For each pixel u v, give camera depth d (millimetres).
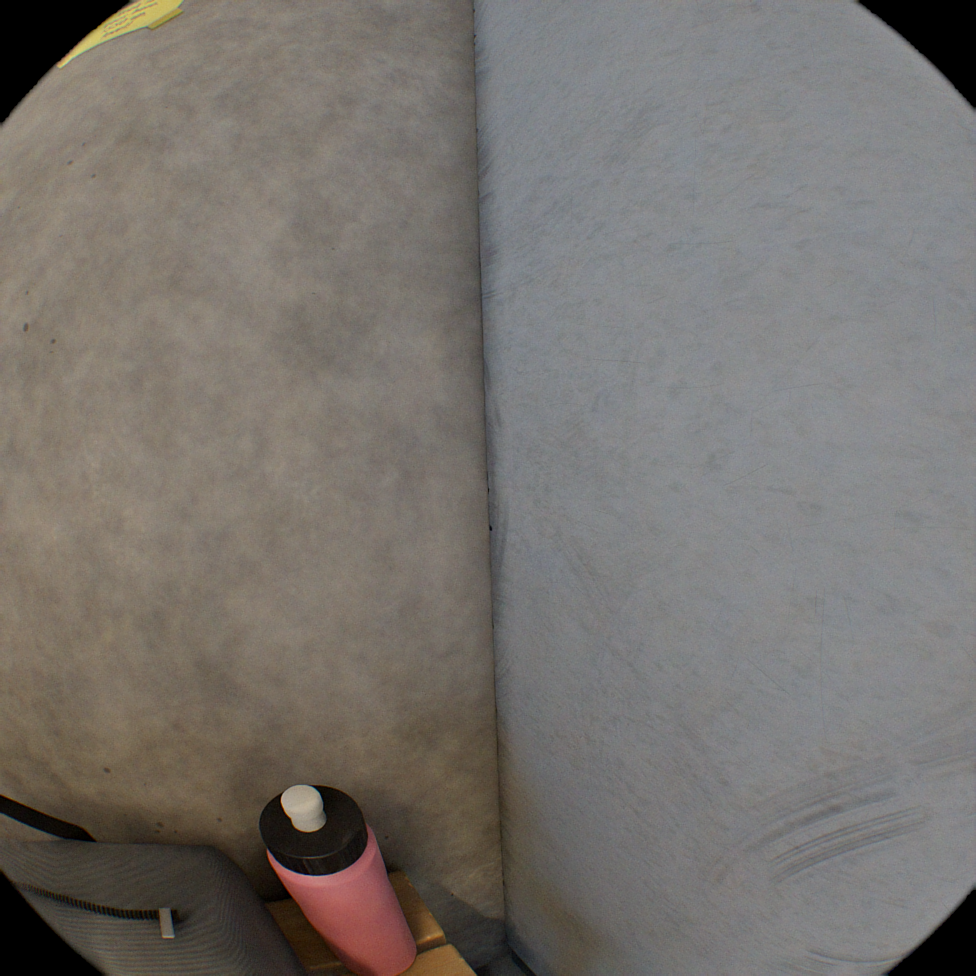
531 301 286
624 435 238
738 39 114
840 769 140
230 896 180
